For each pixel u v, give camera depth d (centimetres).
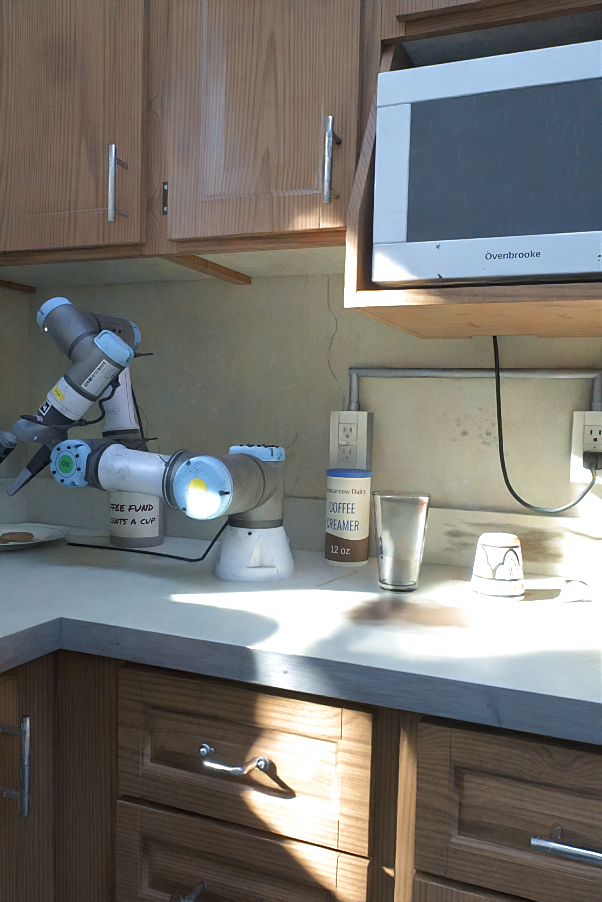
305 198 110.8
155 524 145.1
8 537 143.3
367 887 83.4
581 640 91.4
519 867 76.9
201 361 155.0
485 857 78.2
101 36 123.7
